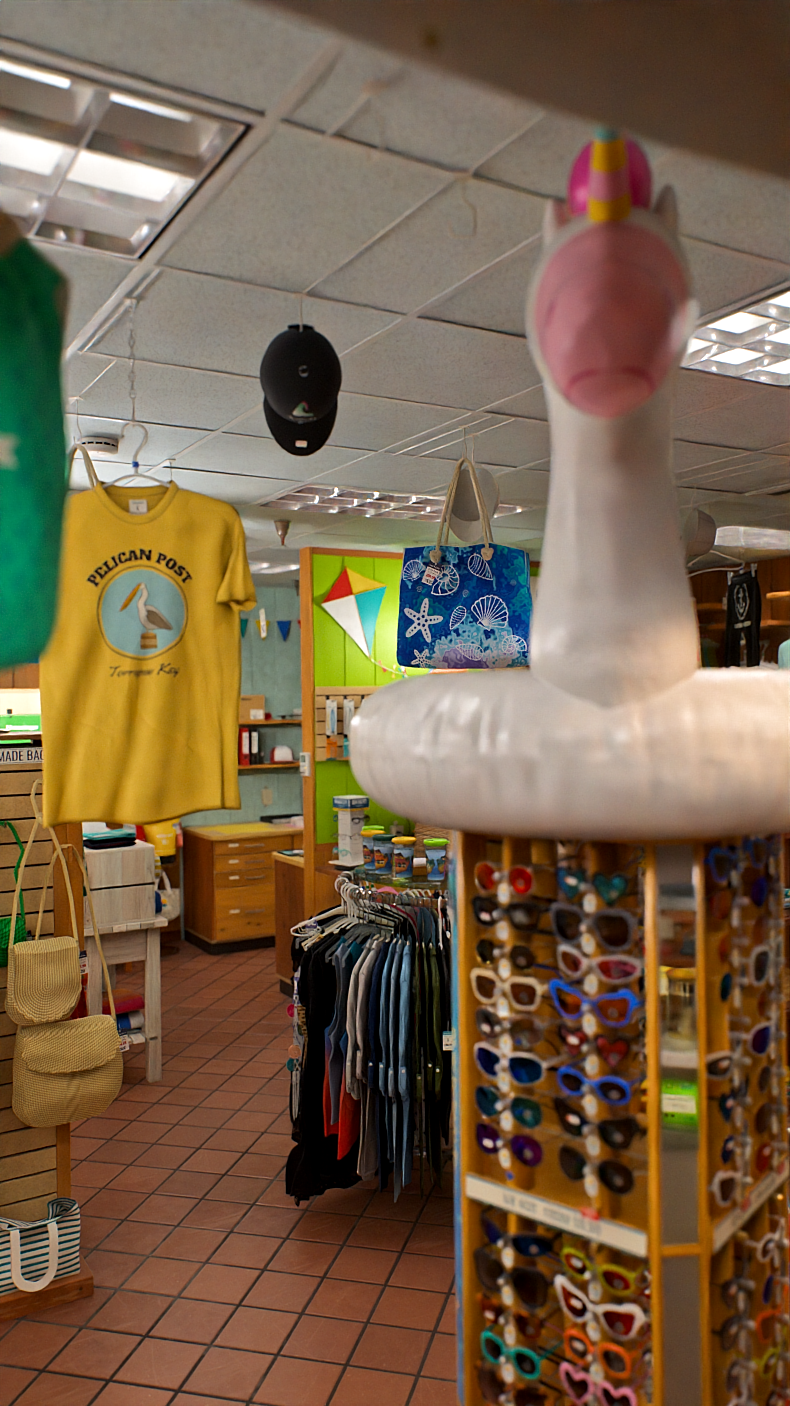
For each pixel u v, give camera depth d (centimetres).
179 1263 355.2
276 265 216.9
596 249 134.8
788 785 147.9
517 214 195.3
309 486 458.6
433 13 79.9
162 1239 371.2
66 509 108.4
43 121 166.5
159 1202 397.6
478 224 199.2
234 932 773.7
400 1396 287.5
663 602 147.4
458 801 156.6
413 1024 398.1
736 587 558.2
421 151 172.9
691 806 146.2
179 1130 462.4
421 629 346.1
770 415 341.7
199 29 141.4
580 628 146.8
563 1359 201.6
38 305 107.1
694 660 151.9
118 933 512.1
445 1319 321.7
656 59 91.0
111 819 234.1
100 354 270.7
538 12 84.8
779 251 214.0
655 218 143.1
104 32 142.0
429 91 156.0
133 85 153.1
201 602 236.1
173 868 817.3
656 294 129.3
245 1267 352.3
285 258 213.5
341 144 169.5
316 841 623.4
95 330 254.0
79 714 233.2
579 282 130.8
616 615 145.0
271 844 787.8
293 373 223.6
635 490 151.3
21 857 340.1
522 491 461.7
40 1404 287.4
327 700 620.6
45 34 142.4
